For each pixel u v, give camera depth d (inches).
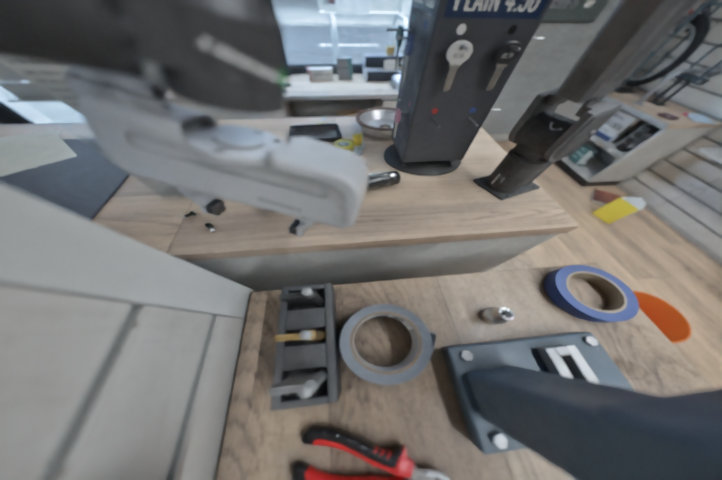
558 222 14.37
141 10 3.05
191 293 8.71
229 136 5.78
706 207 54.14
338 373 9.94
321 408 9.87
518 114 77.71
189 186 7.04
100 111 5.19
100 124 5.50
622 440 3.90
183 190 7.69
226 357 10.40
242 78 4.02
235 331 11.42
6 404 3.94
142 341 6.52
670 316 35.88
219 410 9.46
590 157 68.35
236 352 11.27
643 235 58.32
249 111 4.56
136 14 3.06
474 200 15.53
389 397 10.17
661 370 11.10
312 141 6.41
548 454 5.62
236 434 9.27
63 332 4.82
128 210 14.21
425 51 10.31
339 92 54.19
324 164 5.59
